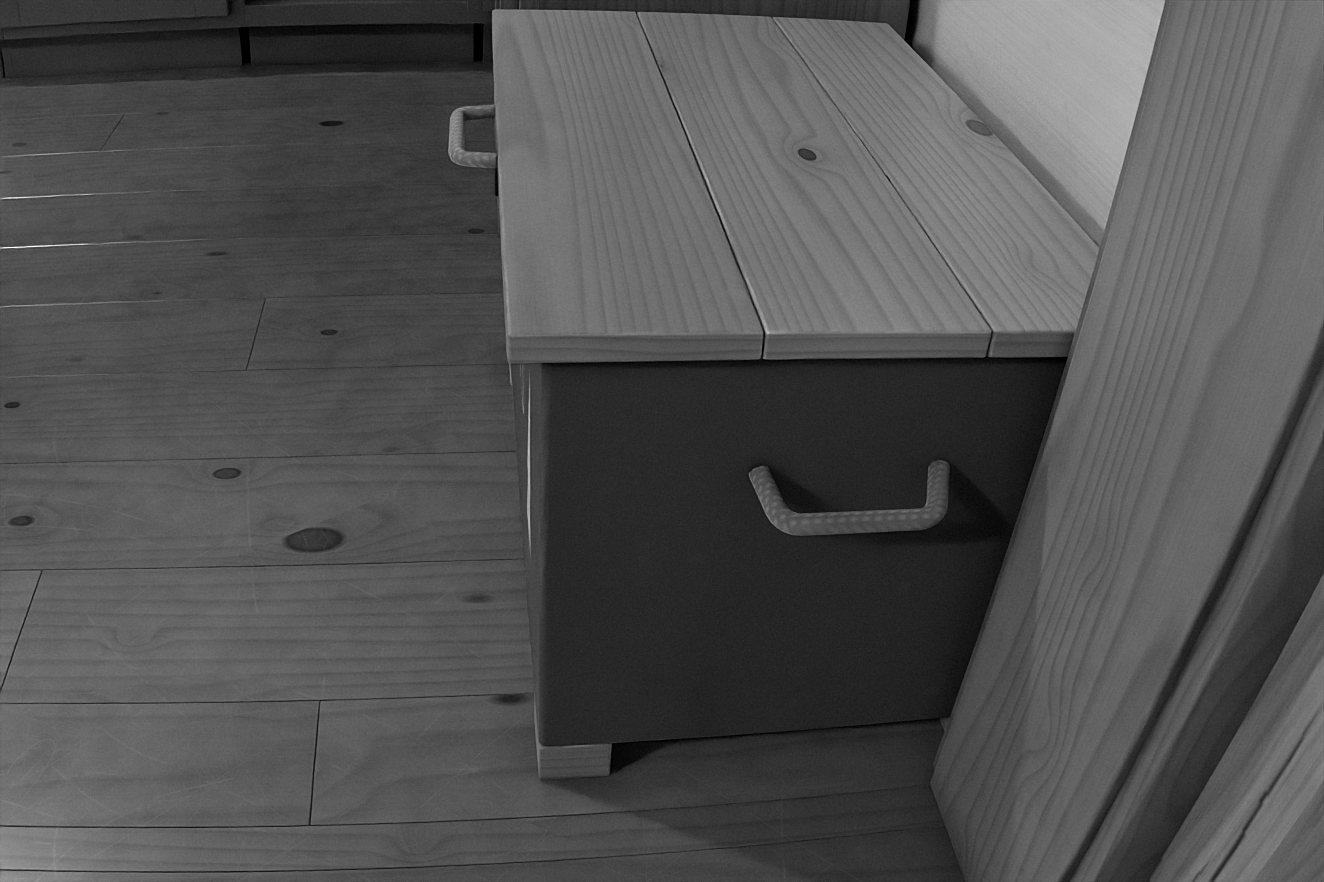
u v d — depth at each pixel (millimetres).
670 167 846
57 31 1942
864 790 913
